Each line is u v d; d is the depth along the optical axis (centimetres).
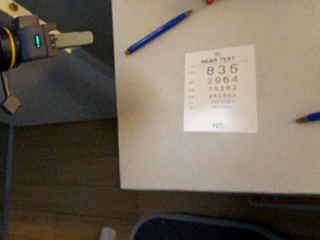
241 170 45.6
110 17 104.3
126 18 66.1
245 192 44.8
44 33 43.5
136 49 61.7
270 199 107.6
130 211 138.3
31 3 99.1
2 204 190.9
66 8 100.7
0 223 187.8
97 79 105.6
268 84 46.2
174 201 127.5
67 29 113.2
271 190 42.7
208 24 54.4
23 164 188.2
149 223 108.5
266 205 52.5
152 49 60.2
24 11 74.5
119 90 62.6
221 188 46.7
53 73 103.5
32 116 167.5
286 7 47.3
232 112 48.2
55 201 165.9
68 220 157.7
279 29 47.2
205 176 48.5
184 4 58.3
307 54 44.1
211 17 54.4
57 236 159.4
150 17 62.4
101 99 127.4
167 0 60.9
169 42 58.3
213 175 47.8
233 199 114.6
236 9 52.0
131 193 140.1
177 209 126.0
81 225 152.2
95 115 154.2
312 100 42.4
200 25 55.3
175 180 51.2
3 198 191.7
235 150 46.8
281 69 45.7
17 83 116.4
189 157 50.7
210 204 118.9
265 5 49.3
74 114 155.7
